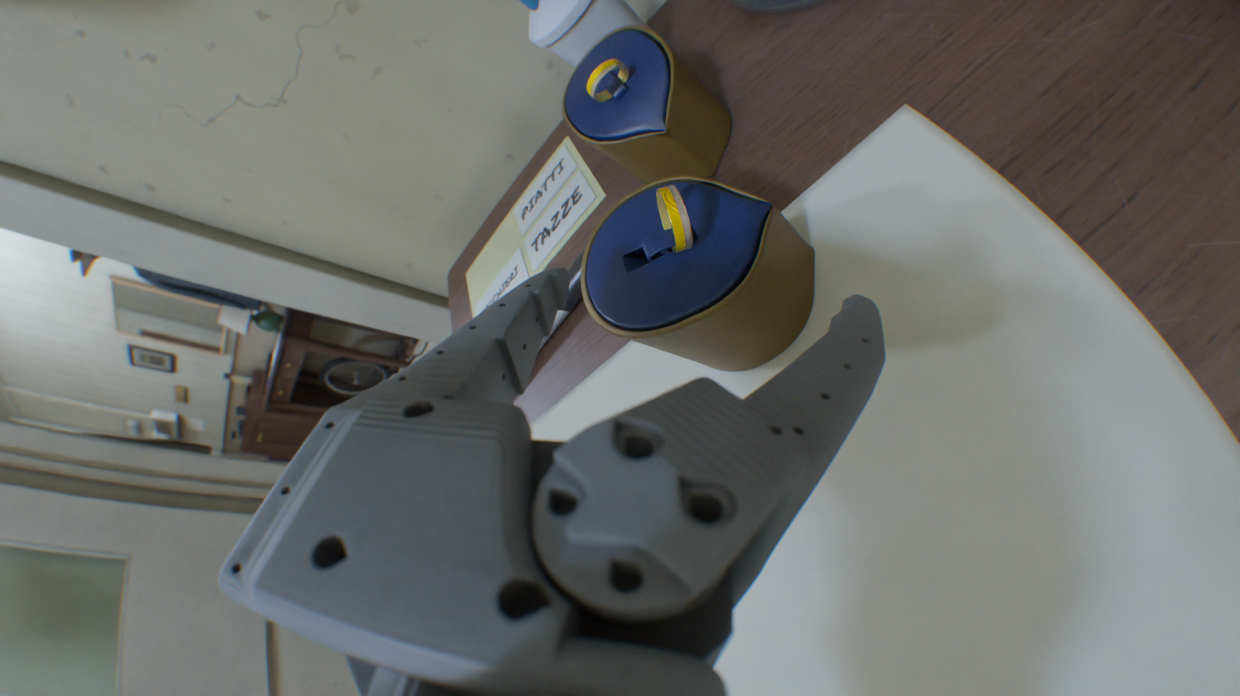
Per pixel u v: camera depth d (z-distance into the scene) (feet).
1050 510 0.271
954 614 0.304
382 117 1.014
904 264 0.422
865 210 0.466
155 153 0.808
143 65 0.642
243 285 1.193
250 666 2.035
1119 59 0.256
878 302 0.436
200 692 1.712
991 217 0.358
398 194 1.219
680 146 0.591
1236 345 0.173
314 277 1.276
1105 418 0.253
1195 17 0.185
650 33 0.546
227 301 5.744
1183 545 0.178
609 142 0.601
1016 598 0.269
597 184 0.870
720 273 0.392
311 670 2.314
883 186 0.454
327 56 0.836
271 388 7.447
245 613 2.229
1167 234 0.227
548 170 1.033
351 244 1.298
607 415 0.699
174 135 0.802
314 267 1.265
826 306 0.481
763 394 0.210
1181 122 0.213
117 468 2.162
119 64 0.609
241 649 2.064
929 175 0.414
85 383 6.402
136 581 1.816
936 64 0.418
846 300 0.286
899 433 0.391
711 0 0.754
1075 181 0.296
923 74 0.430
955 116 0.397
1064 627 0.231
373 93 0.954
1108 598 0.212
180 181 0.898
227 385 8.218
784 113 0.578
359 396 0.228
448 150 1.162
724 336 0.428
